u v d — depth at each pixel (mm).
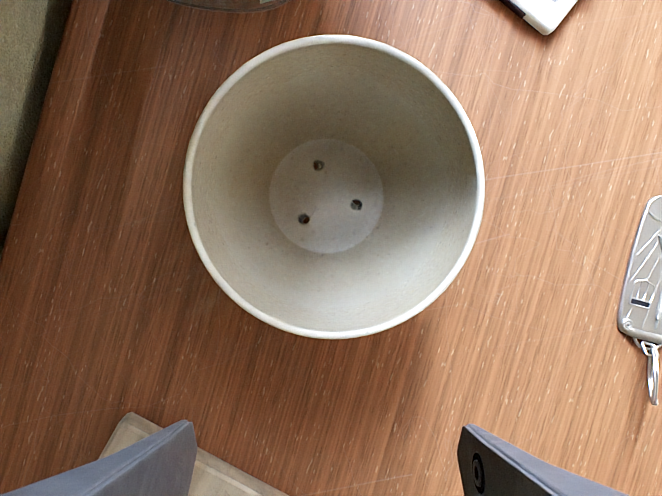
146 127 264
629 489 281
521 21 270
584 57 272
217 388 270
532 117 272
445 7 268
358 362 273
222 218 226
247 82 203
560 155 273
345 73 220
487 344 275
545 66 271
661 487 281
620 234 276
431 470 276
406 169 249
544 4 261
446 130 214
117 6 262
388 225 258
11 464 268
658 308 275
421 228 238
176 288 268
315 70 217
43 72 276
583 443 279
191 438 144
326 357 272
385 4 267
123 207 265
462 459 144
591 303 276
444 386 275
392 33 268
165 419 270
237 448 272
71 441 268
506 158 272
